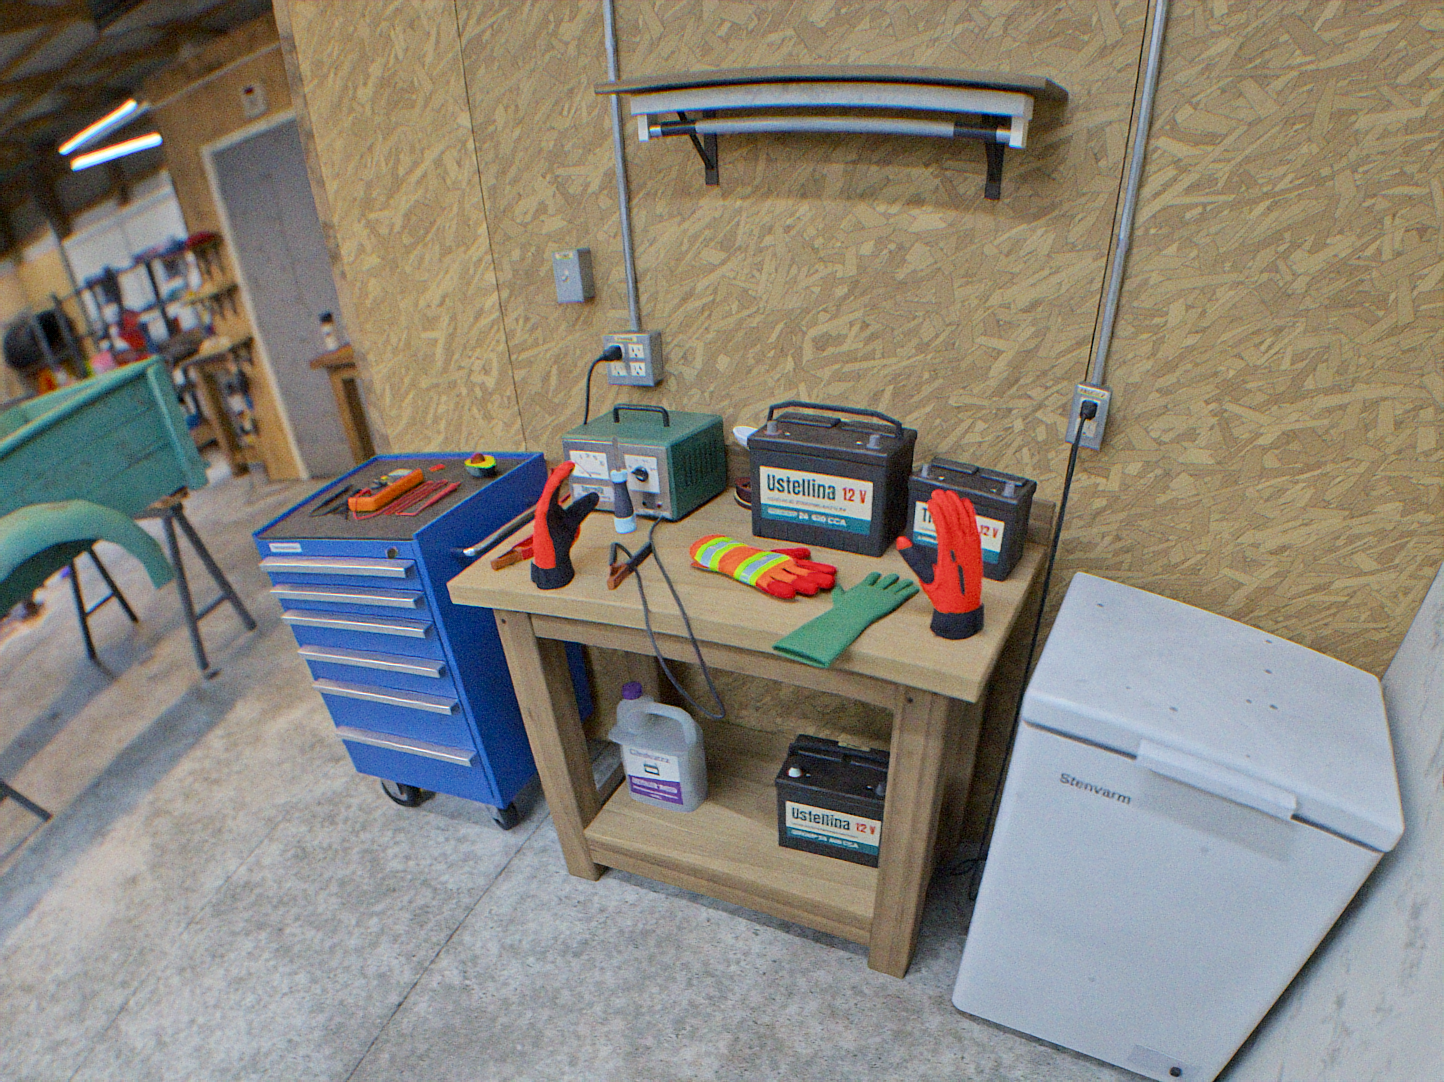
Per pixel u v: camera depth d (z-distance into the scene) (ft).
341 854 6.934
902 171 2.899
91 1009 6.090
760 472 4.107
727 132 2.688
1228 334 3.066
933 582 3.666
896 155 2.828
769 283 3.669
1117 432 3.790
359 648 5.338
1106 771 3.825
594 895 6.626
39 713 8.817
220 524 11.768
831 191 3.094
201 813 7.341
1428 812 3.336
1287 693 3.776
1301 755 3.501
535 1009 6.066
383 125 2.987
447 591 4.794
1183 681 3.752
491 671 5.577
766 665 4.317
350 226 3.672
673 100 2.513
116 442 5.947
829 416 4.329
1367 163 2.011
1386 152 1.920
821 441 3.875
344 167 3.261
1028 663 4.899
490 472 4.730
